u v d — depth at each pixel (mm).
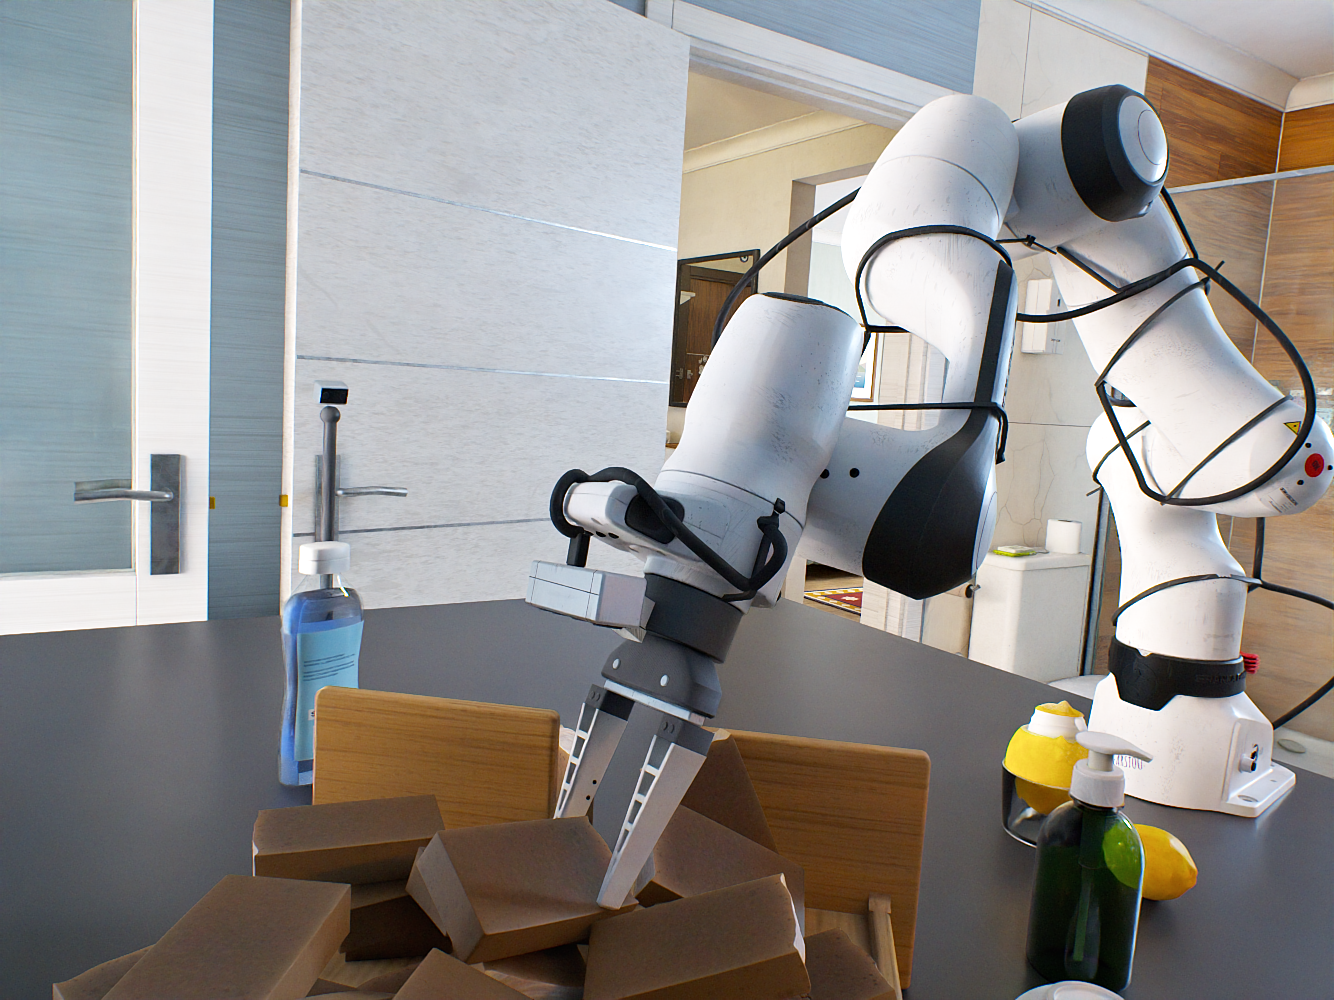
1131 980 633
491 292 1869
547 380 1990
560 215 1963
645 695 527
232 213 1748
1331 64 3374
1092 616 3355
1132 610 959
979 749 1047
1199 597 915
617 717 554
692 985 422
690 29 2201
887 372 2868
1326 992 634
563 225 1970
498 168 1846
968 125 724
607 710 551
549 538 2044
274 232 1790
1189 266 871
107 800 799
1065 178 761
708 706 490
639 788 487
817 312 540
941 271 664
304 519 1658
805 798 603
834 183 5693
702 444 529
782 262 4618
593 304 2052
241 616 1842
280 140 1776
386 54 1662
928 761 591
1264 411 840
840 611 5765
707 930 450
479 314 1856
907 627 2848
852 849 602
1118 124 735
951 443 579
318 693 644
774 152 4660
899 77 2563
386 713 638
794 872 568
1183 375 872
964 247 669
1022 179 783
